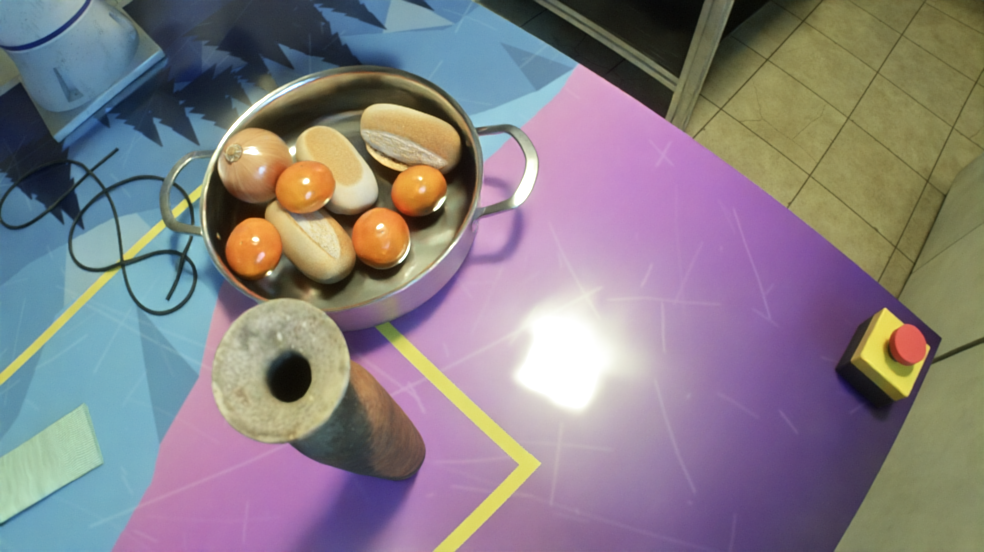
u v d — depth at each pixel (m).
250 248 0.514
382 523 0.478
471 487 0.492
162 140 0.683
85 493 0.483
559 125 0.668
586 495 0.485
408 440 0.395
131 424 0.517
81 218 0.634
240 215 0.611
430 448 0.508
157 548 0.462
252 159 0.533
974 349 0.707
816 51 1.695
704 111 1.567
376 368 0.543
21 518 0.471
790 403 0.513
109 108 0.719
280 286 0.581
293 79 0.718
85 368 0.544
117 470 0.495
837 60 1.679
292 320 0.254
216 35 0.772
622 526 0.471
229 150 0.526
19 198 0.655
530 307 0.567
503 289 0.577
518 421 0.518
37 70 0.645
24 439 0.507
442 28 0.750
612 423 0.514
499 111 0.679
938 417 0.679
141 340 0.559
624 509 0.478
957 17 1.815
